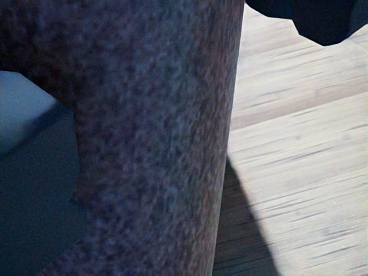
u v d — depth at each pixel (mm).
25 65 83
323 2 102
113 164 89
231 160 212
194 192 96
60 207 78
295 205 210
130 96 85
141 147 89
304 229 209
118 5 80
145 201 93
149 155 90
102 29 81
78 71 83
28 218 76
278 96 213
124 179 90
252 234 210
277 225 210
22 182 73
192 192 96
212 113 93
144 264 97
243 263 209
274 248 209
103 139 87
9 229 74
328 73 213
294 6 107
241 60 215
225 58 92
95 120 86
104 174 89
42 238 78
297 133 212
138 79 85
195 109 91
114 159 89
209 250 105
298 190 211
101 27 81
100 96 84
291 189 211
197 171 95
